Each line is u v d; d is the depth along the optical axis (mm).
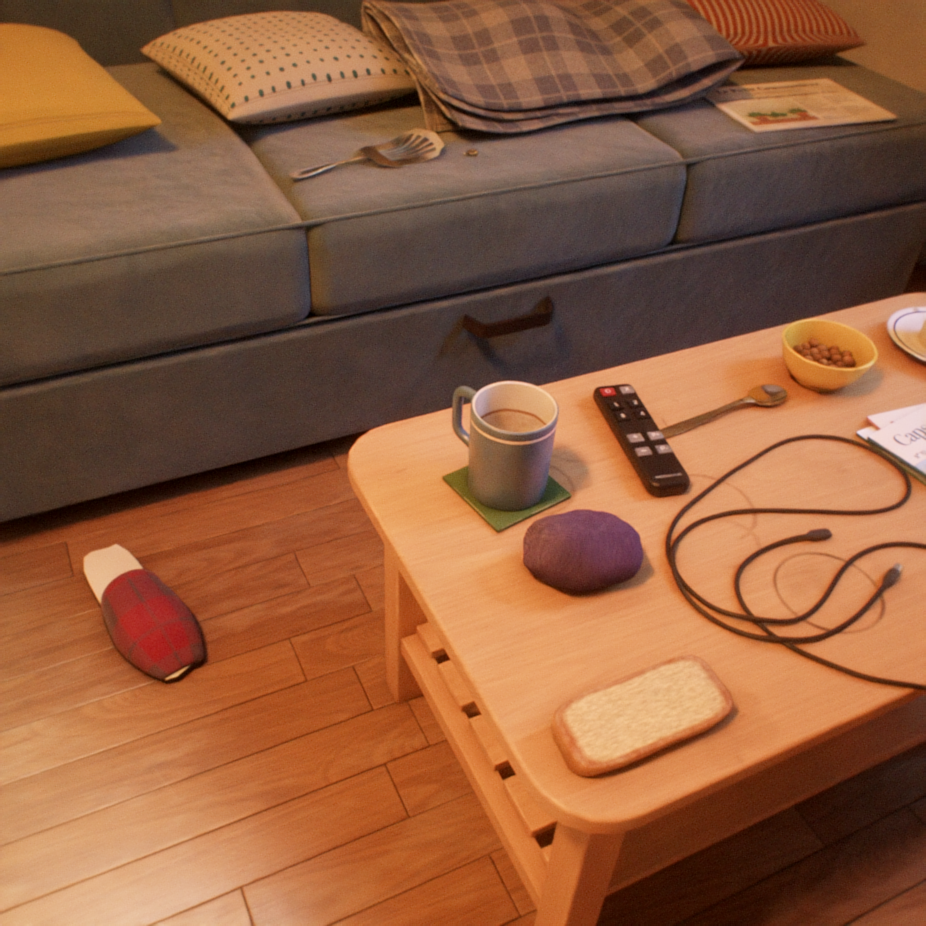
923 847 1073
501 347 1537
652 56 1575
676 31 1572
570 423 993
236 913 982
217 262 1221
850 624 798
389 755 1131
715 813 937
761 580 832
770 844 1068
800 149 1560
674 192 1489
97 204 1240
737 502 910
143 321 1225
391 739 1148
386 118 1521
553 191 1392
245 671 1215
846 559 857
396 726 1163
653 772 681
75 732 1135
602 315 1593
